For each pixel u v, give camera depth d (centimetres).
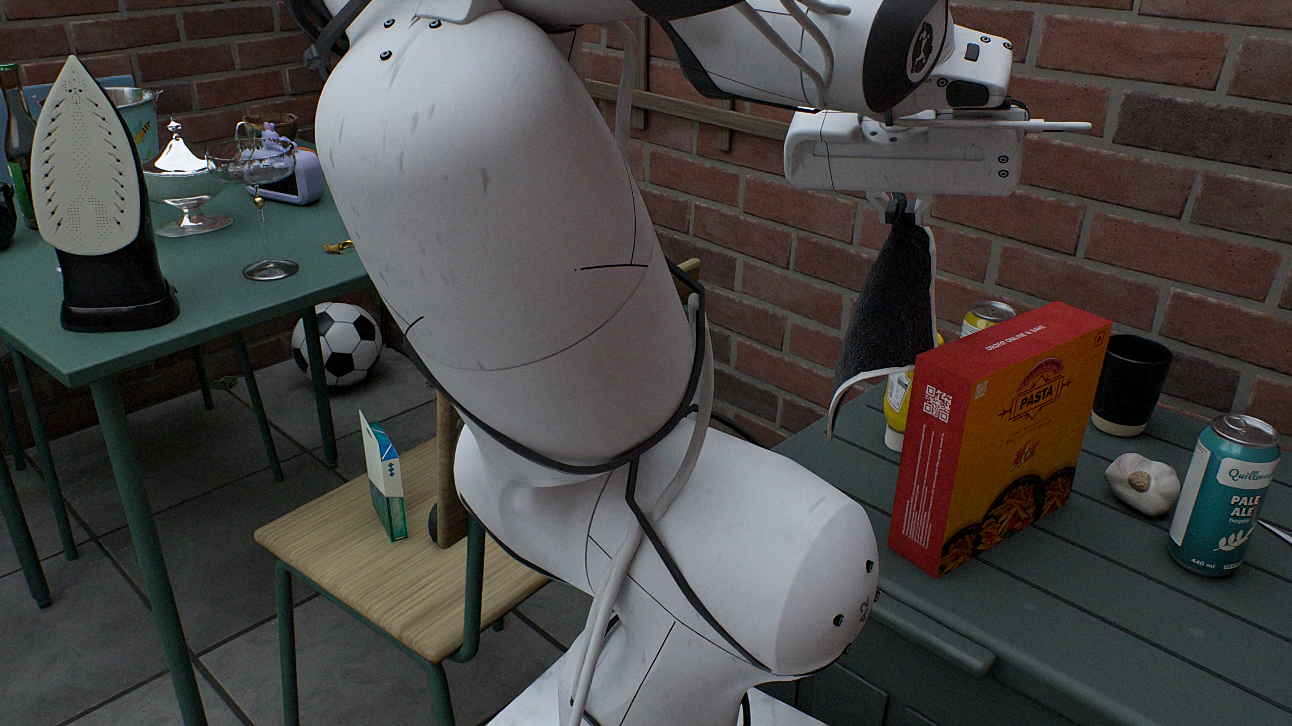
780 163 157.2
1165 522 101.8
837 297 157.9
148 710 156.2
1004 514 96.7
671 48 165.6
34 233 141.4
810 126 84.3
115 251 110.0
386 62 31.6
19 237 139.9
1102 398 115.7
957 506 90.3
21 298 121.0
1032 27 123.1
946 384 86.1
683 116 165.5
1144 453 113.6
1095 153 122.3
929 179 84.9
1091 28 118.0
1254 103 108.8
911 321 90.0
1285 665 83.8
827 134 83.4
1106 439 116.3
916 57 66.6
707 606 46.3
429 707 157.4
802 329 165.2
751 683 49.7
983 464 90.2
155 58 216.9
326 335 237.8
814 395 167.8
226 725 153.7
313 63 34.9
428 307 34.9
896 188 86.7
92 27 206.1
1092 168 123.1
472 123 30.8
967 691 91.1
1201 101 112.4
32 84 201.7
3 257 133.0
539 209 32.8
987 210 134.7
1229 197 113.3
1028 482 97.1
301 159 150.2
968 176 83.3
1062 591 92.0
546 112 32.1
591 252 34.8
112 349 108.9
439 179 31.1
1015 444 92.5
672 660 49.3
